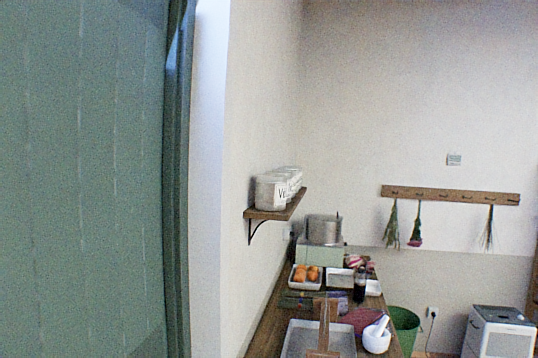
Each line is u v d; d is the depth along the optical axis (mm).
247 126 1063
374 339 1205
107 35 538
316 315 1421
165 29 734
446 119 2312
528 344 1965
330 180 2514
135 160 667
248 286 1218
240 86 949
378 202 2468
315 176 2531
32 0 390
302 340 1310
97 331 558
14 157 384
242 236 1090
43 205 434
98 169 551
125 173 635
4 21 359
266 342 1291
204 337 888
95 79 522
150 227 744
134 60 628
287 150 2065
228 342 960
